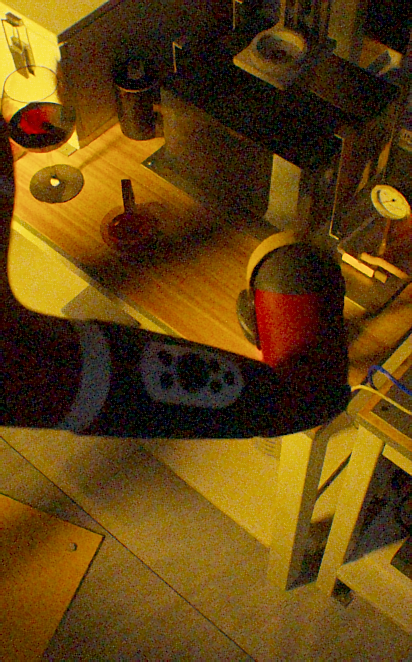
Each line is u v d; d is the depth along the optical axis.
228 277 1.295
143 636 1.765
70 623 1.783
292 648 1.745
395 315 1.251
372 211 1.351
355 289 1.270
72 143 1.443
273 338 0.852
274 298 0.857
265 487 1.725
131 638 1.763
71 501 1.929
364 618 1.774
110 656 1.745
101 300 1.964
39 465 1.979
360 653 1.736
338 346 0.846
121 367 0.660
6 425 0.624
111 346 0.657
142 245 1.314
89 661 1.740
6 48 1.377
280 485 1.391
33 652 1.741
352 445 1.770
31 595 1.804
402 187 1.202
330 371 0.829
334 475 1.754
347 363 0.856
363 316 1.251
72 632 1.773
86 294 1.974
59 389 0.620
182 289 1.285
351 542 1.528
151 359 0.675
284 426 0.796
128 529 1.891
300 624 1.770
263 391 0.754
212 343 1.232
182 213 1.366
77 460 1.984
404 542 1.570
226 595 1.807
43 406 0.619
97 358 0.643
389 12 2.831
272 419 0.770
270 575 1.793
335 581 1.700
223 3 1.568
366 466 1.245
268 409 0.760
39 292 2.001
